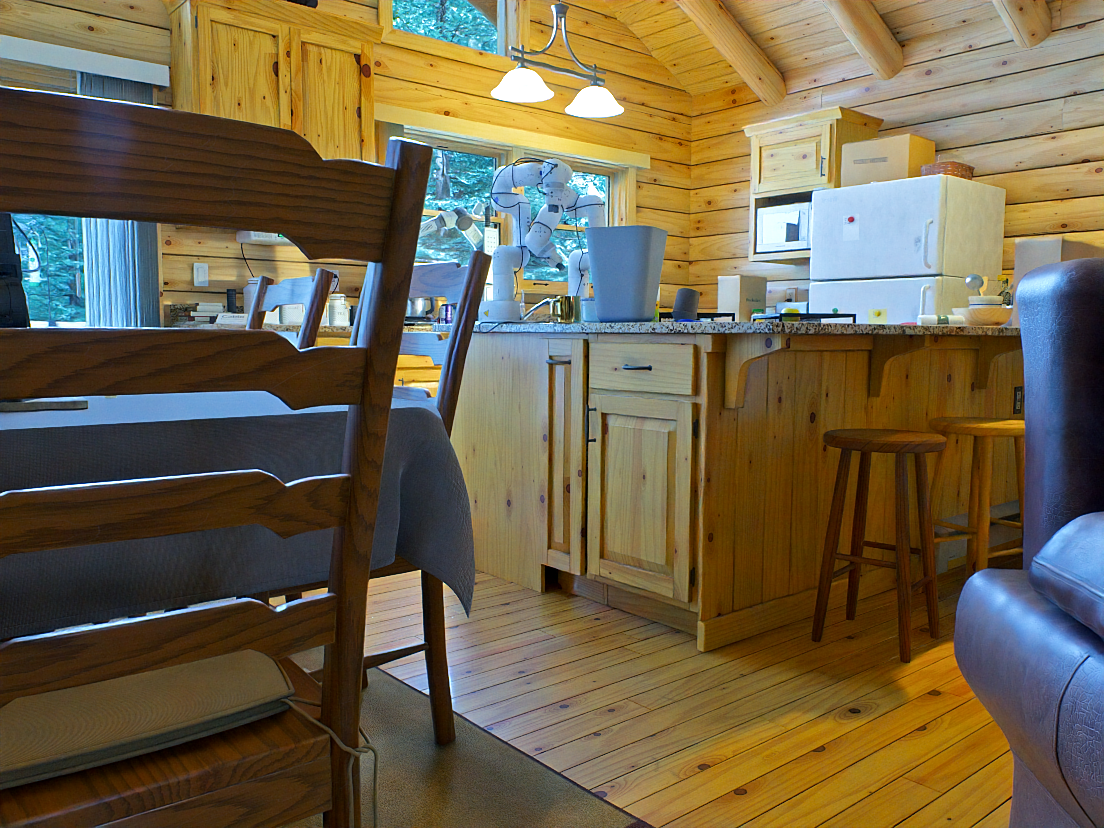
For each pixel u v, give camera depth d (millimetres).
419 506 1318
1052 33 4816
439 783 1743
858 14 5163
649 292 2851
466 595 1356
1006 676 1148
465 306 1835
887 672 2351
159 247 4353
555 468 2932
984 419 3036
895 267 4724
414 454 1314
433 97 5297
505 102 5662
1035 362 1344
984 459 2862
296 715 932
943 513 3348
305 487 819
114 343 673
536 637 2606
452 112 5394
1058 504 1280
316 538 1231
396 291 805
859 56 5669
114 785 786
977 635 1248
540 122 5820
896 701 2166
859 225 4870
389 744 1906
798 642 2577
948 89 5261
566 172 3187
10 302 1372
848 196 4912
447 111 5371
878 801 1699
